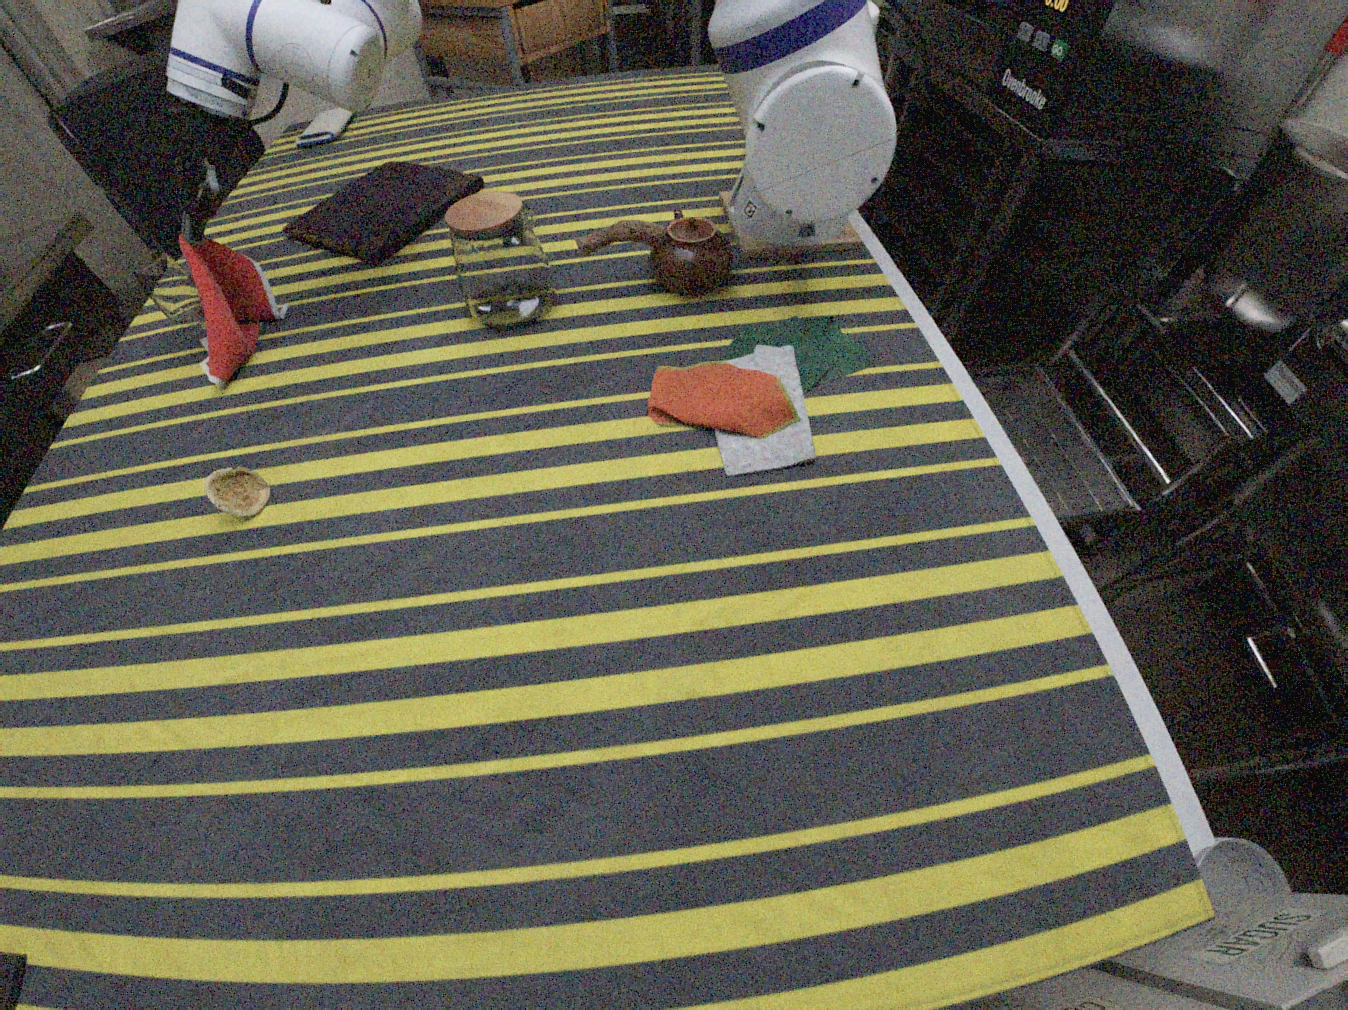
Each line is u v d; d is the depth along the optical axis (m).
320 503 0.548
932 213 1.380
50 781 0.396
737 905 0.343
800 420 0.555
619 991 0.319
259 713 0.428
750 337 0.620
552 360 0.650
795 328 0.630
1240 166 0.918
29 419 0.755
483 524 0.523
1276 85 0.755
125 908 0.344
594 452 0.565
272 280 0.805
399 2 0.550
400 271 0.787
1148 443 1.407
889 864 0.350
